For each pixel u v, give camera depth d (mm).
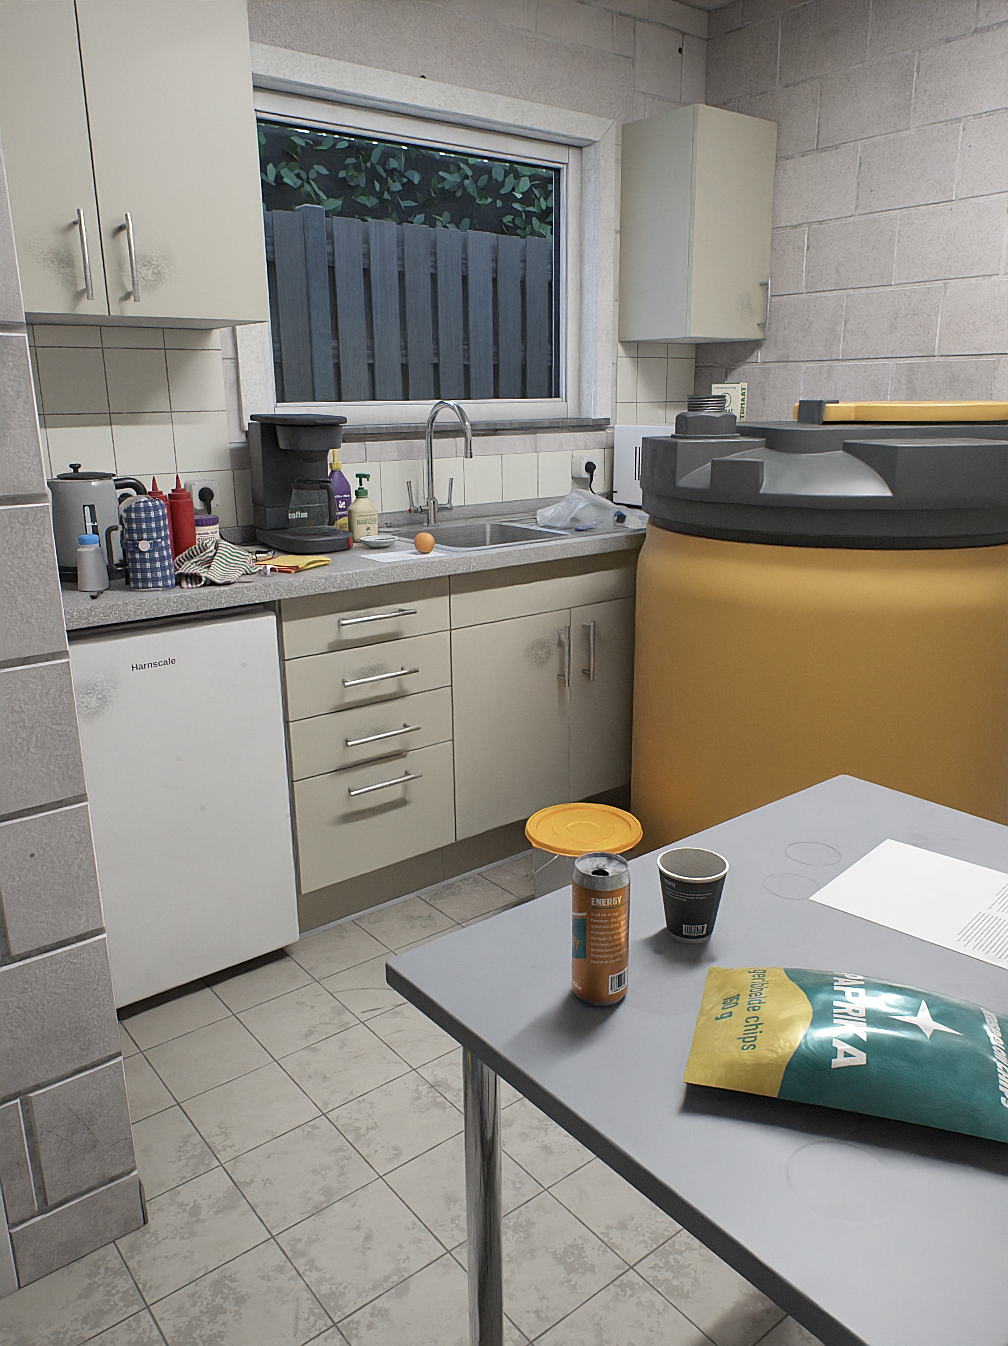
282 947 2427
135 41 2001
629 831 2365
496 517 3131
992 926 1060
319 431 2394
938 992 879
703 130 3003
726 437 2240
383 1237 1591
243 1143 1793
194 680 2074
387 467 2924
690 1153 751
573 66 3052
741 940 1040
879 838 1272
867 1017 817
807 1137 766
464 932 1061
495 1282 1086
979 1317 616
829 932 1054
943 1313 619
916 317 2968
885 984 862
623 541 2737
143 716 2022
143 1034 2102
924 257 2918
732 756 2205
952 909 1096
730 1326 1433
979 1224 685
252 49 2436
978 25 2695
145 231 2085
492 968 994
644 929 1063
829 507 1978
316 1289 1499
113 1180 1571
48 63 1916
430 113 2802
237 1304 1476
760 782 2179
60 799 1394
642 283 3258
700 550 2193
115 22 1972
